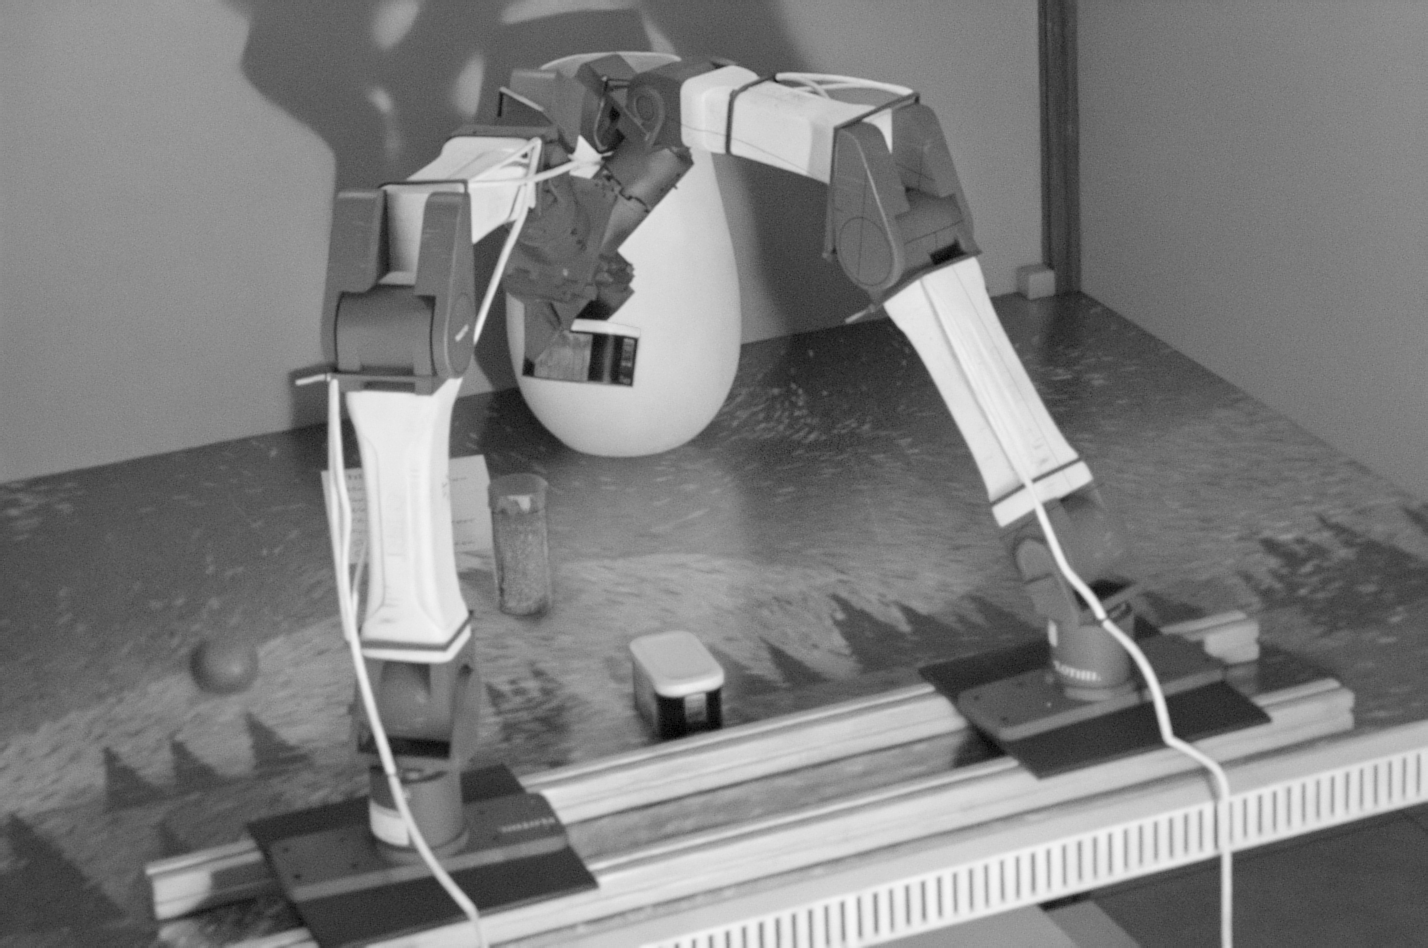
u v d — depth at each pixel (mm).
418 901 2370
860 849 2481
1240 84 3222
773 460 3182
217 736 2698
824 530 3027
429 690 2392
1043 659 2686
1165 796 2549
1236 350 3299
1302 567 2913
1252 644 2749
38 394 3199
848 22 3438
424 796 2393
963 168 3527
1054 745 2549
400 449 2355
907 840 2496
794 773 2601
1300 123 3132
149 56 3167
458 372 2351
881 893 2445
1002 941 3202
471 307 2375
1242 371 3294
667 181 2845
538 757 2642
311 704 2745
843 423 3261
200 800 2599
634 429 3169
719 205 3186
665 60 3222
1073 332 3466
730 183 3428
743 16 3392
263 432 3295
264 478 3192
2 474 3203
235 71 3202
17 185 3146
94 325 3205
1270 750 2604
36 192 3155
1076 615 2570
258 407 3287
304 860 2411
